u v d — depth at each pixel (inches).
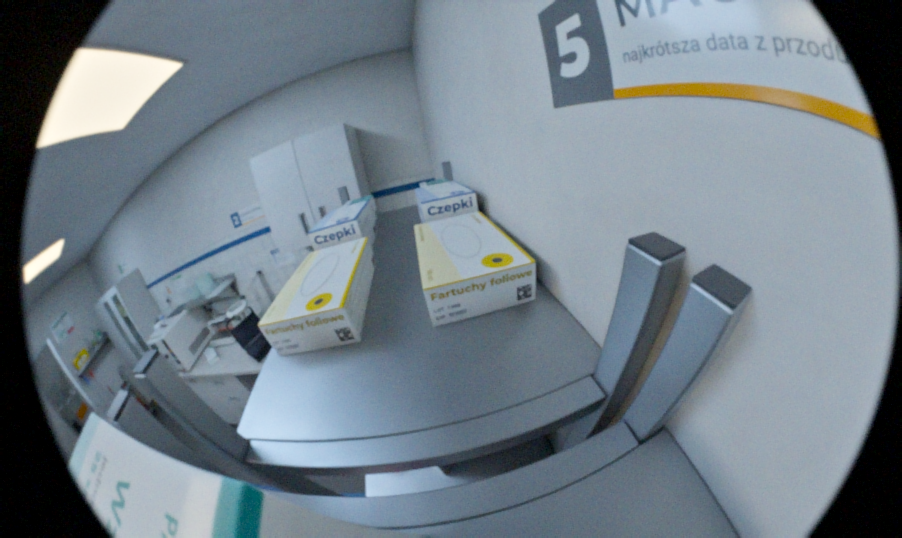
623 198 6.33
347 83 46.76
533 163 11.38
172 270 50.94
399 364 10.15
